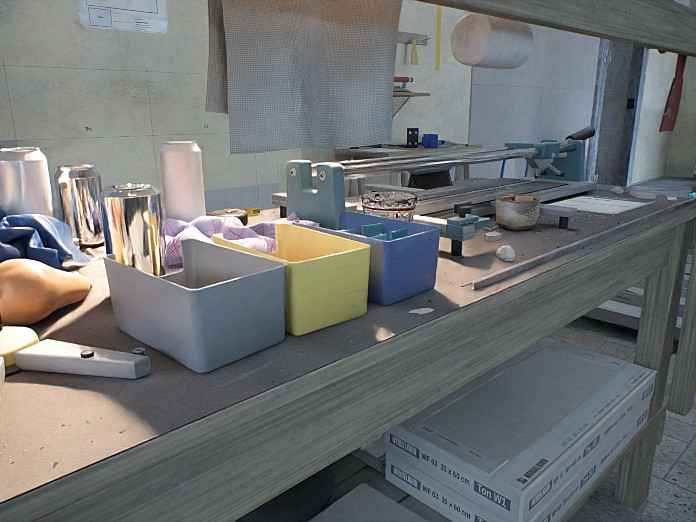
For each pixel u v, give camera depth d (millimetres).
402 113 3978
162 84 2686
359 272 545
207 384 427
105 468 338
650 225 995
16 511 306
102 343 505
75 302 603
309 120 473
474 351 711
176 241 698
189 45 2744
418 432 1030
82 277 606
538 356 1351
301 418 511
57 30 2330
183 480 432
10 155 740
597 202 1216
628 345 2388
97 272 728
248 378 437
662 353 1288
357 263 541
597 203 1203
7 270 519
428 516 1017
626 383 1207
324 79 503
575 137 1441
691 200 1212
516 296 671
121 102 2568
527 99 5129
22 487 311
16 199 752
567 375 1253
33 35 2272
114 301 522
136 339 513
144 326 489
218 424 392
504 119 4919
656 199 1278
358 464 1167
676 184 7386
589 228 974
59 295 547
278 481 505
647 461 1382
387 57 531
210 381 432
